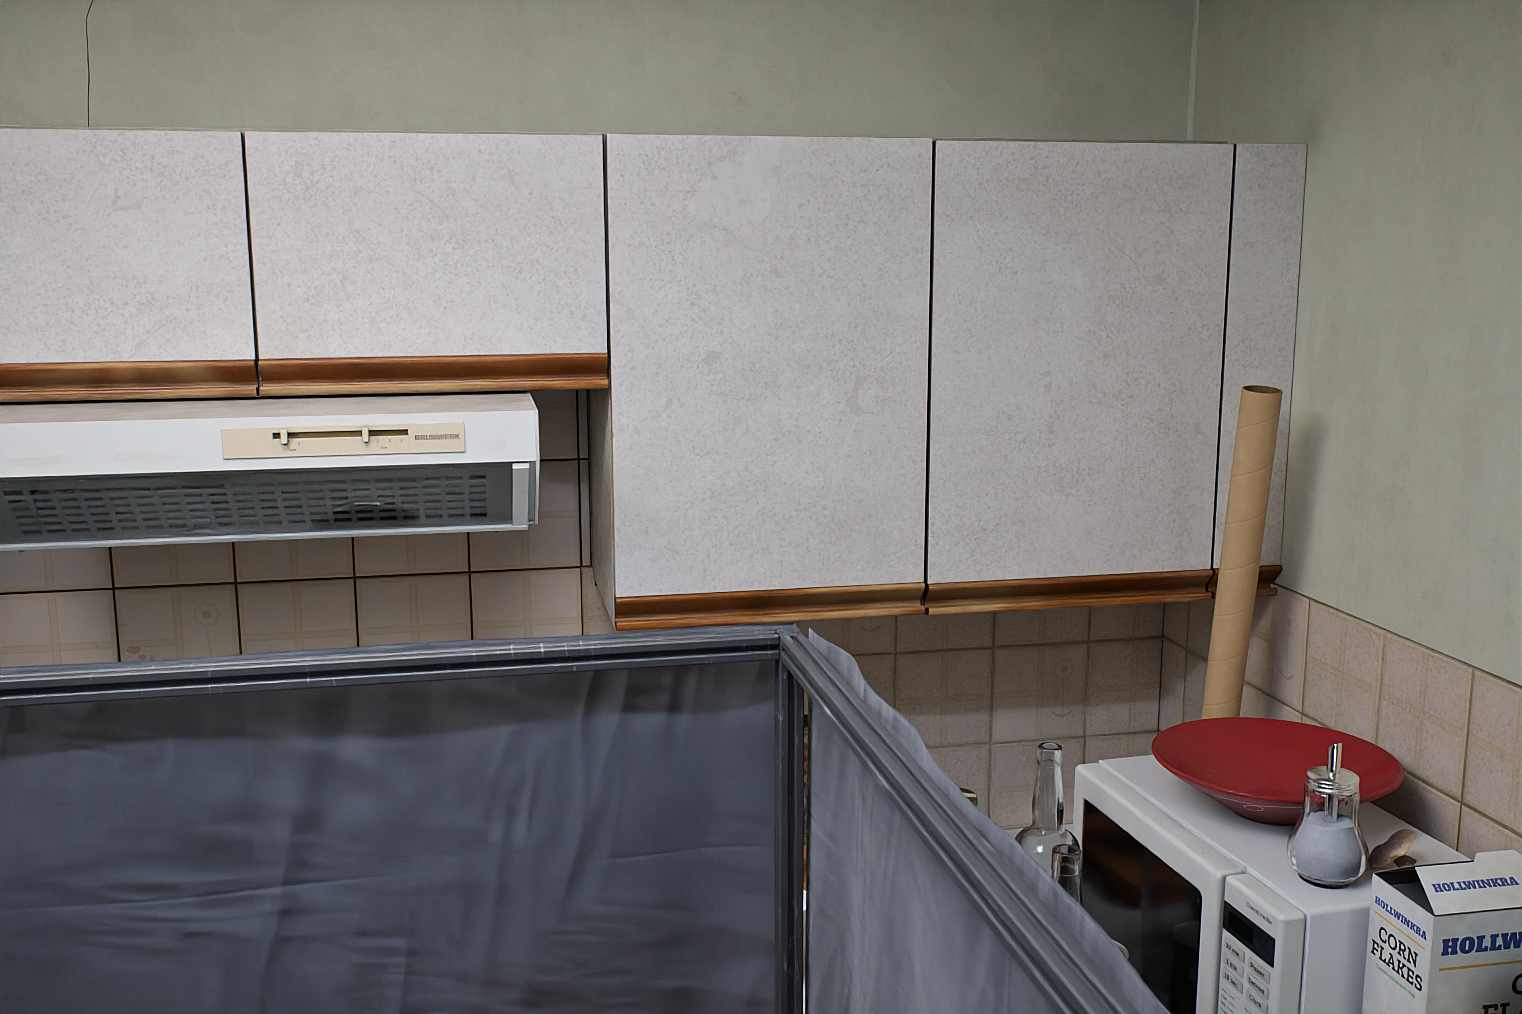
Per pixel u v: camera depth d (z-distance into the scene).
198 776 1.096
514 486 1.572
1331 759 1.468
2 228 1.563
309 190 1.618
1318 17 1.818
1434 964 1.337
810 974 1.197
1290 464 1.918
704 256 1.720
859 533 1.820
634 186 1.689
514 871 1.165
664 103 1.984
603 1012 1.200
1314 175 1.840
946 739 2.231
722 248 1.723
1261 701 1.998
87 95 1.839
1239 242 1.855
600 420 1.867
